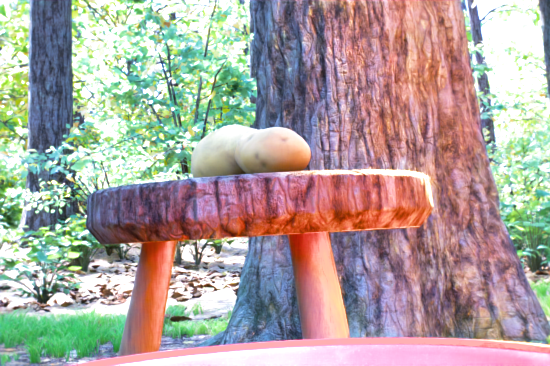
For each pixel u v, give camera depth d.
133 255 8.491
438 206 2.086
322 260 0.689
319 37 2.114
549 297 3.236
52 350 2.559
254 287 2.208
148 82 12.450
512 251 2.136
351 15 2.087
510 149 13.328
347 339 0.501
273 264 2.178
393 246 1.992
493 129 36.614
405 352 0.484
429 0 2.148
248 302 2.232
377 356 0.491
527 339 2.058
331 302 0.681
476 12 36.531
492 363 0.451
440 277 2.067
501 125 44.458
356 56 2.074
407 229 2.026
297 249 0.694
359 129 2.045
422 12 2.124
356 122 2.053
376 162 2.041
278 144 0.710
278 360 0.501
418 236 2.060
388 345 0.493
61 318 3.593
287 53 2.160
